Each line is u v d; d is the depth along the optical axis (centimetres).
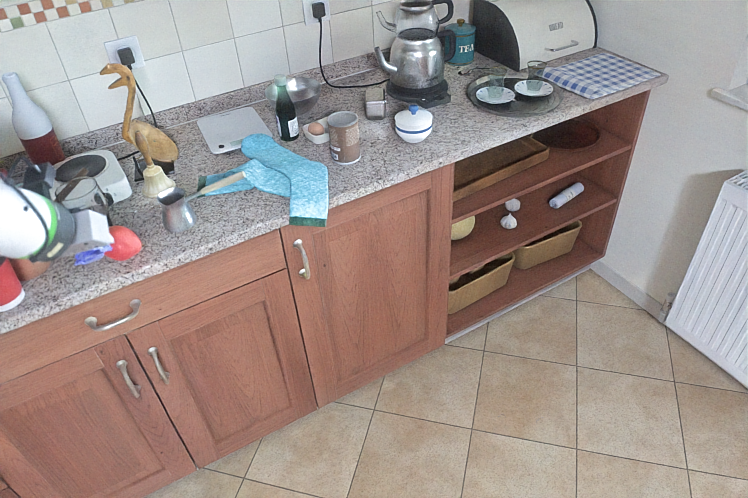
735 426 175.3
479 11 180.8
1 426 119.8
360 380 180.7
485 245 188.9
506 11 173.4
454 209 167.2
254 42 159.9
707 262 167.8
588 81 167.3
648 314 213.7
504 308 206.6
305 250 137.1
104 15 136.2
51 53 134.7
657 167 187.7
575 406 184.8
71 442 132.4
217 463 175.6
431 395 191.3
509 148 190.8
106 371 126.2
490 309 204.4
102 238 93.1
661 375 192.0
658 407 182.5
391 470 171.1
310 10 162.1
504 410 185.2
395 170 135.8
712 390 186.1
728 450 169.2
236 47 158.1
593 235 224.3
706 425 176.3
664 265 200.4
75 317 114.2
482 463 171.3
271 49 163.7
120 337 122.9
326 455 176.1
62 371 119.8
